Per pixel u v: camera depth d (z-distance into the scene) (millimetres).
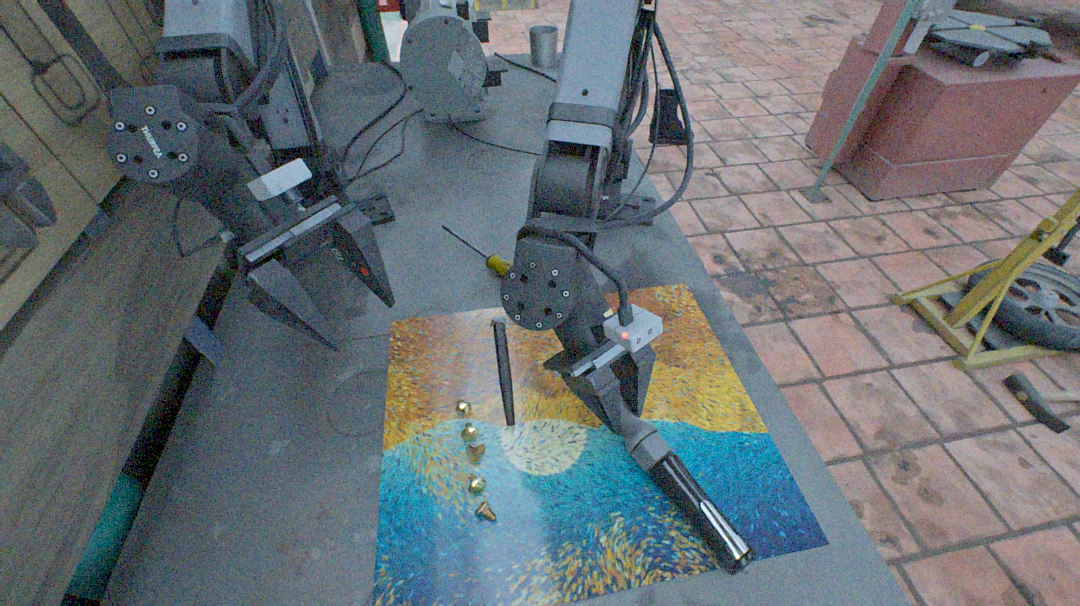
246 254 373
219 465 475
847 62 2276
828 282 1874
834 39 3956
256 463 477
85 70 403
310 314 402
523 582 401
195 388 539
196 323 530
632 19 395
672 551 419
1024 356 1579
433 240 730
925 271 1922
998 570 1155
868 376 1557
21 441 320
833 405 1482
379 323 610
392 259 698
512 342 585
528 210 413
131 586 400
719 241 2050
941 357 1617
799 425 511
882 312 1761
